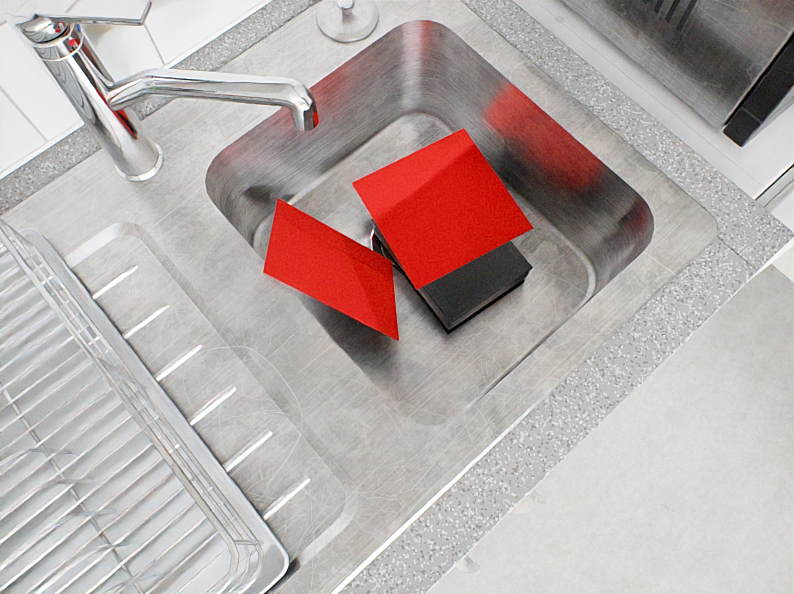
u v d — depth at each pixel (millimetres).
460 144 852
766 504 1452
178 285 679
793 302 1611
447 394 792
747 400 1531
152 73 565
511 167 859
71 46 539
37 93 679
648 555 1419
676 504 1454
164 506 594
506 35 780
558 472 1479
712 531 1434
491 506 598
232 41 781
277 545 573
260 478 613
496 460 612
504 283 787
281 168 823
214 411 634
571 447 615
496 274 791
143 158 689
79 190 711
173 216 699
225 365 650
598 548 1424
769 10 632
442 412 785
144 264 688
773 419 1515
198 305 670
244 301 665
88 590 550
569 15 852
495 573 1409
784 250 753
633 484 1469
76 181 714
